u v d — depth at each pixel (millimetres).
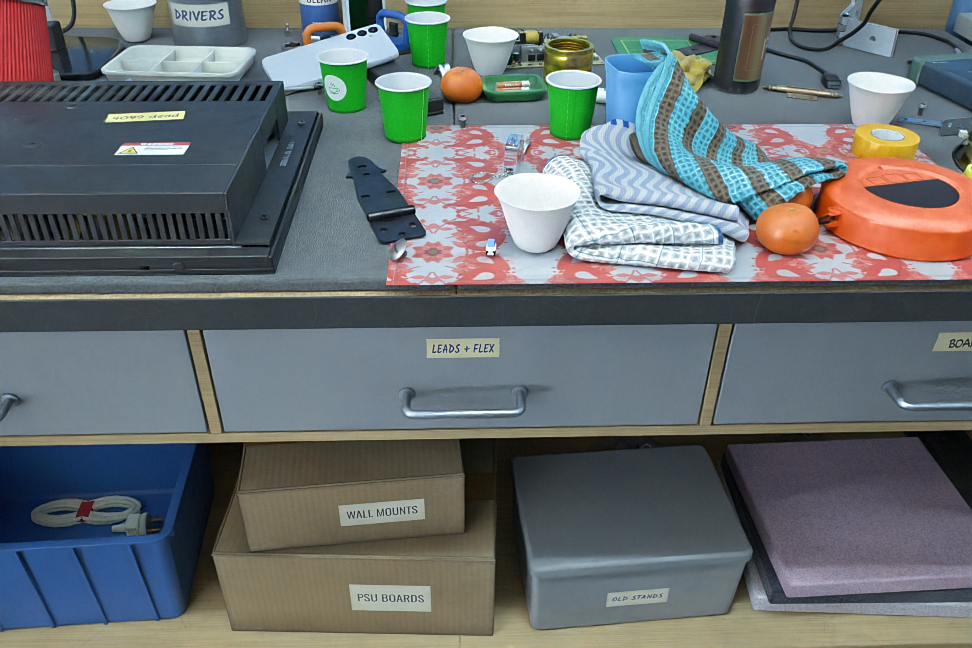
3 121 803
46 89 880
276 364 792
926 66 1094
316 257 727
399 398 821
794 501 1173
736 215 741
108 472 1259
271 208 756
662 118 819
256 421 831
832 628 1101
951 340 804
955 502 1174
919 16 1351
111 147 753
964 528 1135
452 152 916
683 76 830
